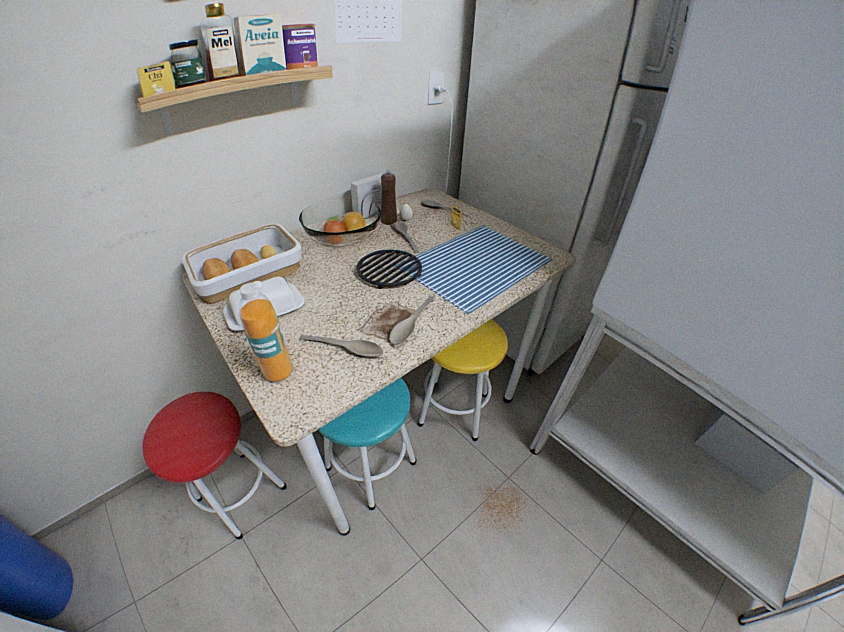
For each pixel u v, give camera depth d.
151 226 0.850
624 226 0.753
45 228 0.653
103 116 0.629
